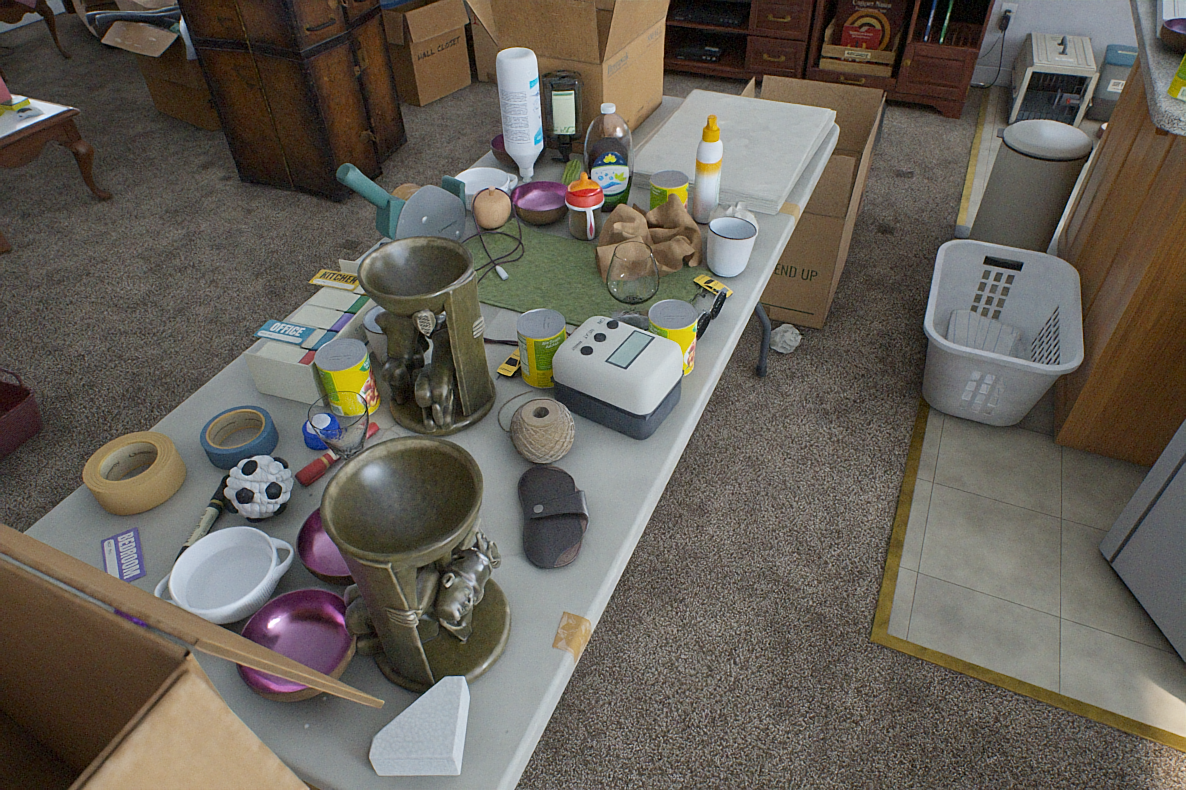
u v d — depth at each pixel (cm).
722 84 411.8
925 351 243.9
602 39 202.0
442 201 148.6
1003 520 193.4
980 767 150.4
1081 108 349.6
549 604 93.8
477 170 168.4
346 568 97.5
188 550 94.2
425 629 86.7
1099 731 154.6
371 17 317.0
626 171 157.7
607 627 174.2
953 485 202.2
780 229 157.2
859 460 210.6
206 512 103.2
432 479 81.1
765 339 225.5
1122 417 199.4
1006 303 243.9
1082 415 203.7
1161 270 173.5
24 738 103.4
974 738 154.2
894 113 378.1
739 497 201.3
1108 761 150.1
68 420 229.1
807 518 195.6
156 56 336.6
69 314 269.0
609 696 162.4
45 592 46.8
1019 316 243.6
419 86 391.2
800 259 238.8
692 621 175.0
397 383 114.1
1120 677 162.4
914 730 156.0
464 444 114.2
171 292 277.5
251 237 305.3
